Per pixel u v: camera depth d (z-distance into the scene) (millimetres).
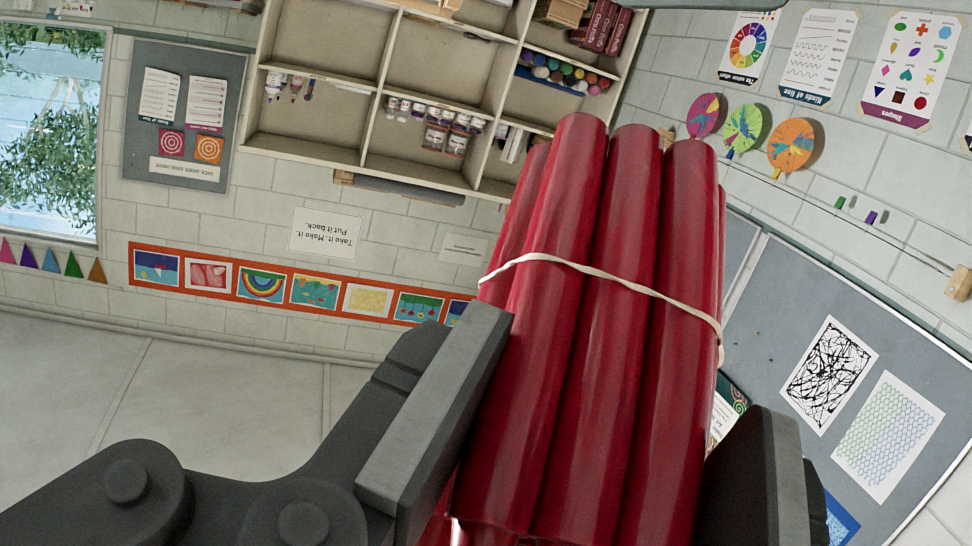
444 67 2556
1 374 2042
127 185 2398
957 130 934
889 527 964
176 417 2353
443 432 56
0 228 2283
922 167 1034
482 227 3078
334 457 55
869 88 1194
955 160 942
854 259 1228
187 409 2434
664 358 81
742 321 1603
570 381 80
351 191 2773
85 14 1911
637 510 69
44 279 2475
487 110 2549
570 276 86
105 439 2033
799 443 63
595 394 76
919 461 935
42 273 2454
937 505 870
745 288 1612
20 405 1947
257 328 3023
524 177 115
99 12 1933
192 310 2851
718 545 62
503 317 73
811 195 1396
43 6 1812
